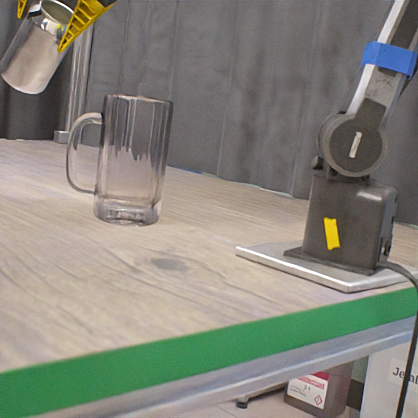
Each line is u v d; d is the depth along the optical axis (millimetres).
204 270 663
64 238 716
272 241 840
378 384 1927
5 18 1538
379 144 679
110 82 1653
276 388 2344
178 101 1470
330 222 706
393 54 680
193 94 1446
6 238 683
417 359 1838
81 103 1675
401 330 744
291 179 1280
